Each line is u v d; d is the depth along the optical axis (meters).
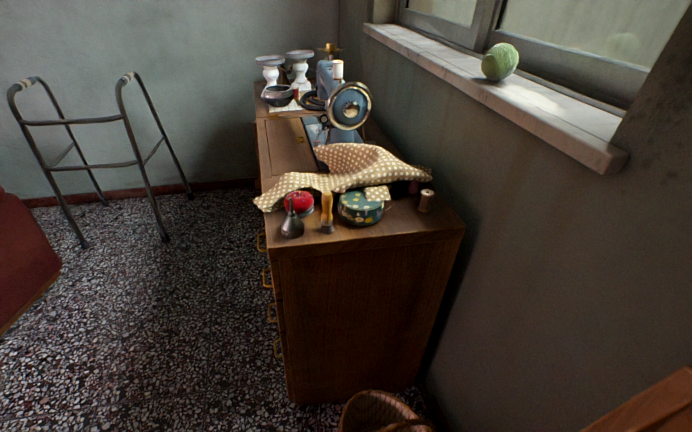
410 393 1.302
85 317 1.630
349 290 0.882
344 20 1.827
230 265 1.877
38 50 1.843
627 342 0.509
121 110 1.589
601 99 0.639
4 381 1.390
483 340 0.880
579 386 0.602
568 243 0.590
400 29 1.292
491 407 0.877
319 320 0.942
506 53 0.698
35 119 2.050
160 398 1.316
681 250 0.430
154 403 1.302
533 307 0.690
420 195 0.895
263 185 0.959
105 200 2.369
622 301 0.509
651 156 0.451
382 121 1.433
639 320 0.489
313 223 0.817
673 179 0.430
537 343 0.690
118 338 1.533
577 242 0.572
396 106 1.267
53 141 2.141
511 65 0.705
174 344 1.501
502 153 0.729
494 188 0.769
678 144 0.421
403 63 1.163
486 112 0.765
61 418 1.268
